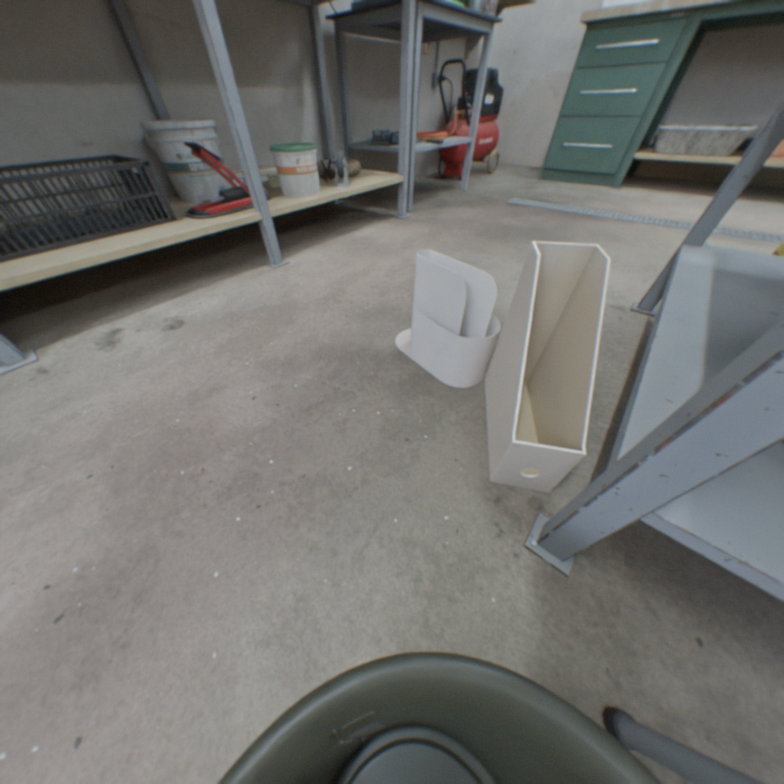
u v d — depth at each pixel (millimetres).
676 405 363
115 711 321
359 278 1099
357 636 362
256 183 999
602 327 834
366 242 1380
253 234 1500
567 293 506
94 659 351
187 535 451
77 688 334
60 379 719
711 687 325
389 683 171
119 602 392
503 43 2483
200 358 768
